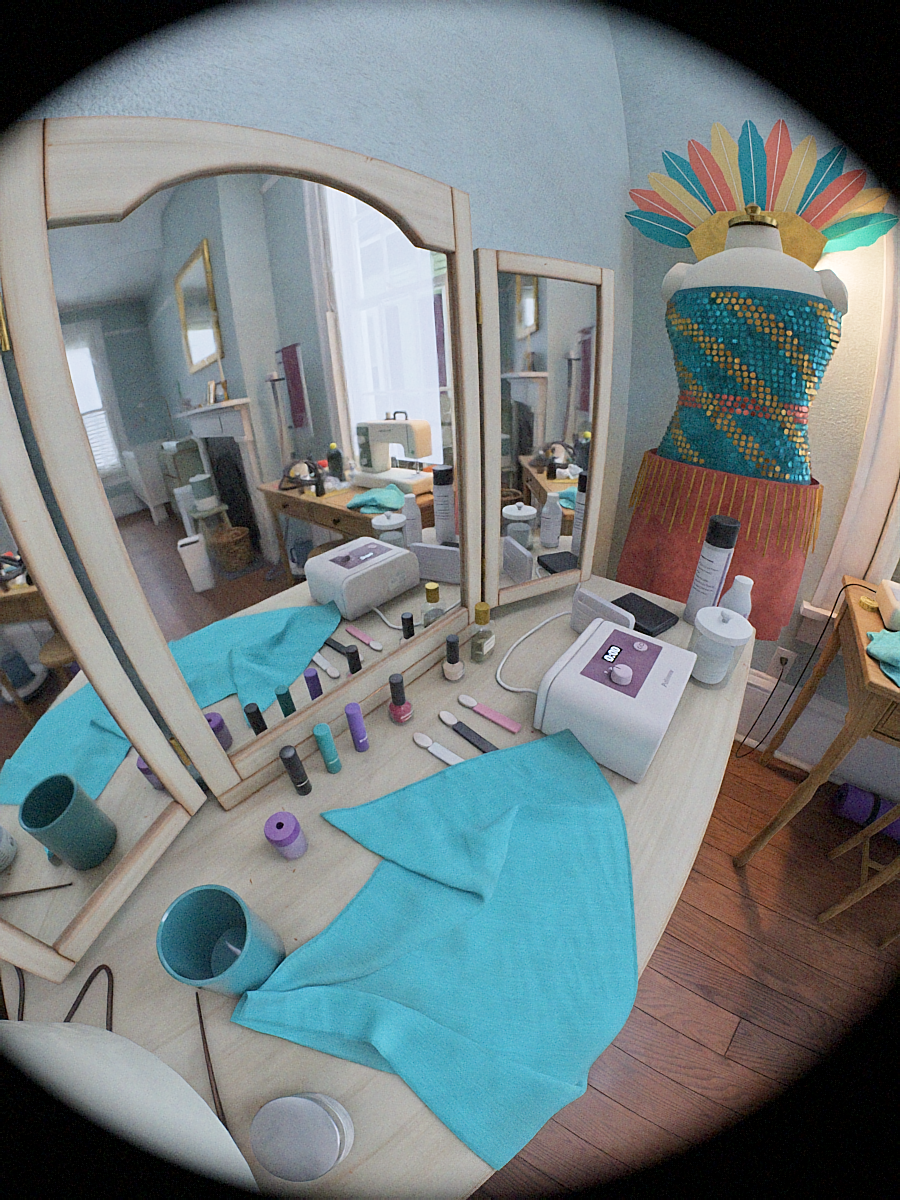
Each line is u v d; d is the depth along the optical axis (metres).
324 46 0.218
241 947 0.268
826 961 0.505
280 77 0.218
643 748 0.366
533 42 0.367
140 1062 0.111
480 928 0.284
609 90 0.560
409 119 0.328
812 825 0.839
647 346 0.977
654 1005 0.579
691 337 0.626
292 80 0.226
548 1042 0.195
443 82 0.325
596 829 0.353
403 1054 0.196
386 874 0.333
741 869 0.806
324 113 0.267
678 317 0.628
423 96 0.321
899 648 0.449
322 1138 0.121
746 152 0.456
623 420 1.106
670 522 0.790
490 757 0.444
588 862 0.324
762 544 0.662
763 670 1.080
